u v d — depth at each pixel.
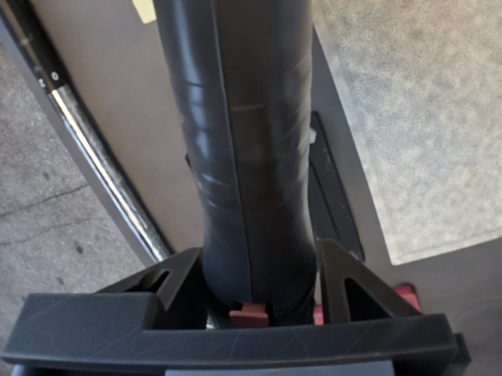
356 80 0.273
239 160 0.065
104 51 0.291
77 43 0.290
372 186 0.316
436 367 0.067
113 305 0.079
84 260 1.720
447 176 0.301
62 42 0.291
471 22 0.238
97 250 1.672
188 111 0.062
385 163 0.303
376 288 0.104
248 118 0.059
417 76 0.264
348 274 0.109
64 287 1.851
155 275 0.108
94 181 0.358
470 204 0.311
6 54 1.241
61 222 1.616
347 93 0.279
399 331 0.066
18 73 1.274
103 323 0.075
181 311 0.096
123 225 0.382
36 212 1.609
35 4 0.276
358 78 0.272
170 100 0.306
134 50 0.288
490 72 0.253
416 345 0.063
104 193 0.364
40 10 0.279
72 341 0.073
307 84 0.064
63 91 0.296
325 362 0.065
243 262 0.089
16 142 1.431
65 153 1.425
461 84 0.261
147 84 0.301
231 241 0.085
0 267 1.860
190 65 0.054
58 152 1.427
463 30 0.242
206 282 0.108
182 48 0.053
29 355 0.071
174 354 0.069
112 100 0.312
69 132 0.334
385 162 0.303
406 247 0.344
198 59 0.053
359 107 0.283
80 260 1.724
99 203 1.528
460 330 0.400
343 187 0.325
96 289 1.817
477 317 0.386
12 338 0.074
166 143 0.327
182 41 0.052
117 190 0.337
